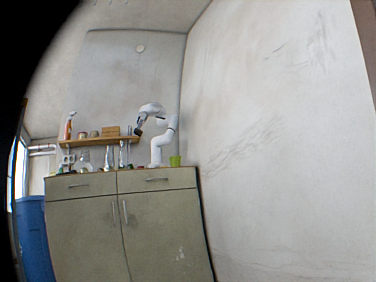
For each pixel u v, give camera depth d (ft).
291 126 3.113
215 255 4.999
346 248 2.725
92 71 4.171
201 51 5.233
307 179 3.003
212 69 4.688
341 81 2.575
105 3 3.106
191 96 5.537
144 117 4.476
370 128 2.415
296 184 3.130
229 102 4.145
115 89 4.809
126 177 4.007
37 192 7.472
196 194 5.071
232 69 4.081
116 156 4.945
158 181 4.499
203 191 5.095
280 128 3.252
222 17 4.527
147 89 5.522
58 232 2.793
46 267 3.548
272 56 3.303
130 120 5.214
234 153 4.073
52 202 2.741
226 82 4.228
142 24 4.874
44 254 3.558
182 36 6.159
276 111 3.287
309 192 2.999
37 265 3.250
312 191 2.967
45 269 3.494
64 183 2.977
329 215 2.835
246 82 3.762
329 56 2.646
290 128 3.128
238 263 4.329
